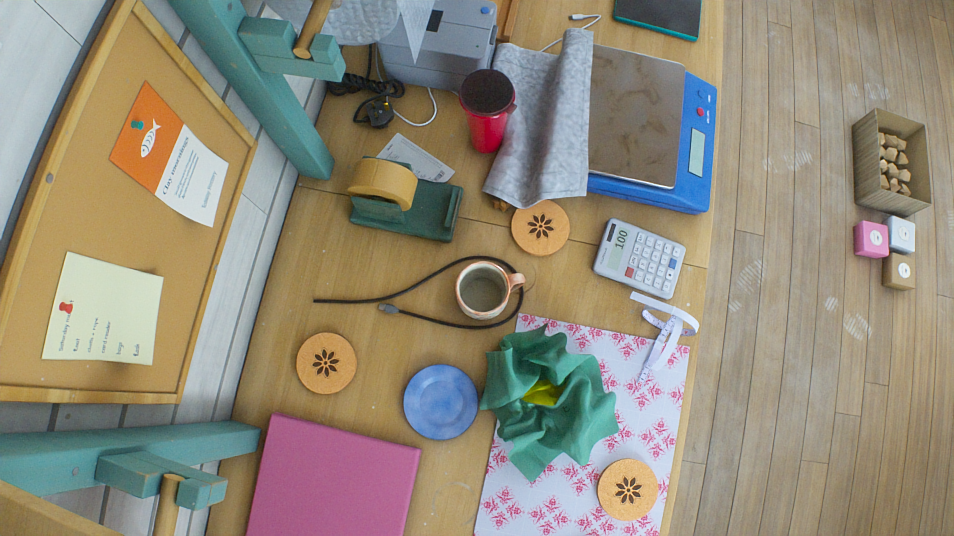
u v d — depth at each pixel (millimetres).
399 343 886
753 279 1838
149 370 591
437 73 939
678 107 898
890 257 1803
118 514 568
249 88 653
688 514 1653
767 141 1966
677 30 1020
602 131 885
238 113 705
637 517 812
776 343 1785
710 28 1038
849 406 1732
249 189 787
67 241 426
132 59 457
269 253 905
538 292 908
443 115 982
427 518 822
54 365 430
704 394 1745
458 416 855
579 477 836
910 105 2028
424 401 861
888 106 2022
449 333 891
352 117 981
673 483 835
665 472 837
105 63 423
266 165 825
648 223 937
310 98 934
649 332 893
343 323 893
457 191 895
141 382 577
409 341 887
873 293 1829
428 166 958
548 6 1043
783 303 1819
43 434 416
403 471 825
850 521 1636
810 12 2126
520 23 1032
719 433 1715
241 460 838
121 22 422
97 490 525
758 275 1842
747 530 1638
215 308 753
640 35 1030
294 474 821
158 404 638
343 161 960
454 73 930
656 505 825
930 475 1666
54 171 388
